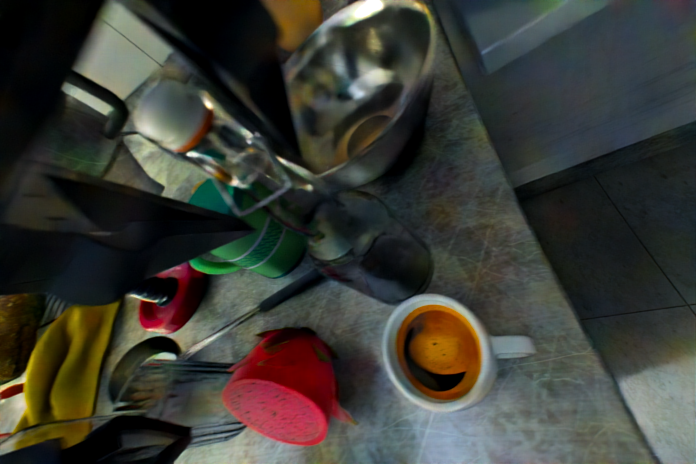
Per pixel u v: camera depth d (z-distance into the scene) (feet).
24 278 0.295
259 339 1.196
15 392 1.999
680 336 2.802
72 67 0.253
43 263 0.298
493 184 0.925
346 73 1.304
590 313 3.109
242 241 1.038
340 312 1.044
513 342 0.623
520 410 0.715
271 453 0.999
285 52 1.937
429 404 0.636
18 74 0.230
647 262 3.053
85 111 1.386
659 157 3.306
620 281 3.090
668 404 2.711
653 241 3.087
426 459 0.775
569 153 3.178
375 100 1.288
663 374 2.774
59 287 0.310
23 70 0.231
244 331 1.255
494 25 1.015
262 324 1.216
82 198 0.395
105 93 1.249
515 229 0.848
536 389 0.713
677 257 2.976
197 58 0.393
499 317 0.793
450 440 0.762
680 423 2.656
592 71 2.443
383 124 1.236
